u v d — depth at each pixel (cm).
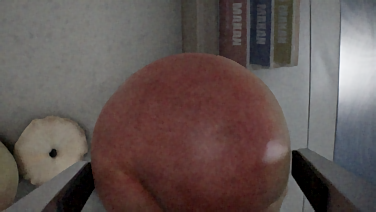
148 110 10.0
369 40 50.3
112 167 10.7
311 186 10.1
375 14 50.1
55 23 24.5
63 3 24.5
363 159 57.0
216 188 9.3
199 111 9.7
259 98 10.7
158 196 10.0
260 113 10.3
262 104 10.6
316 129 46.1
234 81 10.6
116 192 10.9
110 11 26.7
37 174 24.5
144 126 9.9
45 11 23.9
